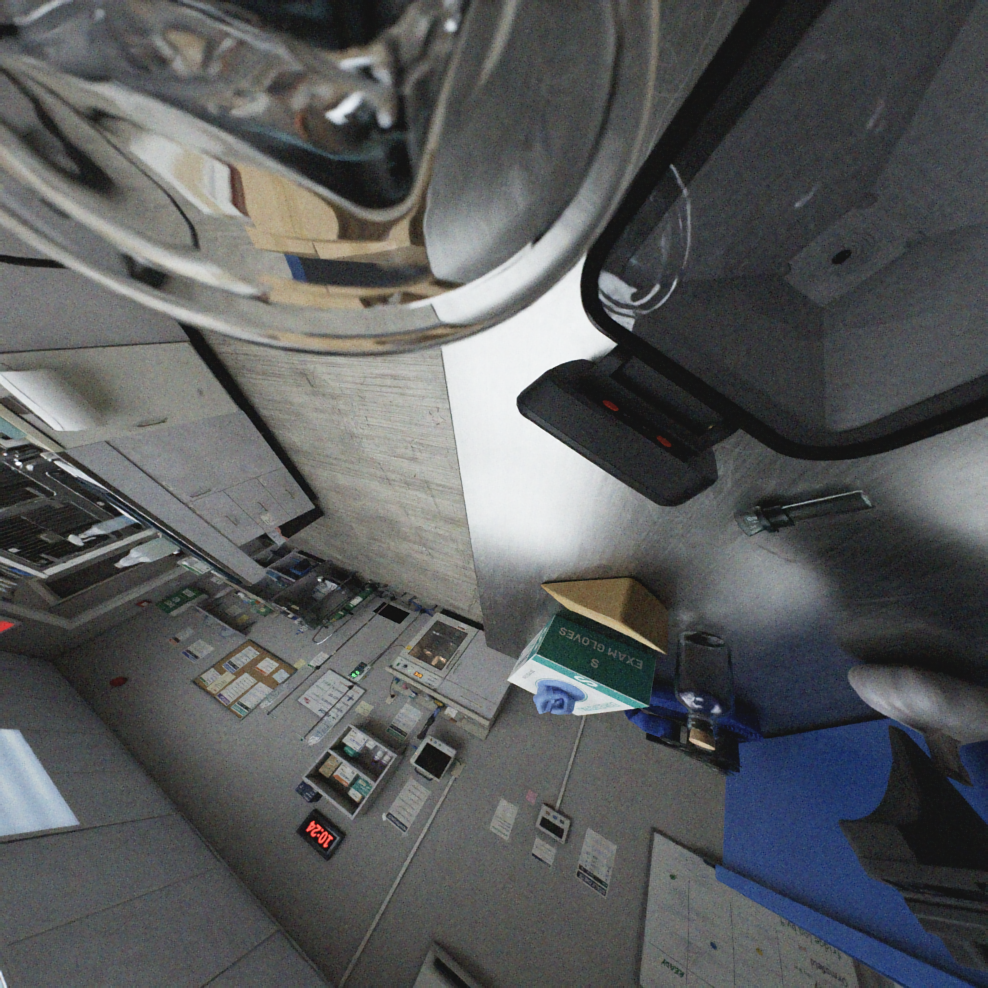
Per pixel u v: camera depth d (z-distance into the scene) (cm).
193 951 147.8
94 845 170.5
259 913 186.0
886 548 15.0
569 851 209.1
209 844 213.9
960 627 16.3
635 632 21.5
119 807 202.6
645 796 232.2
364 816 225.1
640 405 11.2
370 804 228.4
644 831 216.6
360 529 272.2
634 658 33.4
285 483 227.3
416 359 114.6
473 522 29.6
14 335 114.6
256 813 227.2
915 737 21.4
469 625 324.1
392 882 198.8
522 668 39.8
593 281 7.9
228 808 229.8
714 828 217.4
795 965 171.0
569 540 25.2
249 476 204.0
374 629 358.5
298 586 386.4
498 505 25.9
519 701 290.0
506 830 217.9
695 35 7.8
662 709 39.9
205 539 194.9
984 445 10.9
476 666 279.8
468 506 27.9
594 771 245.2
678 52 8.0
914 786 14.0
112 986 121.0
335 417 163.9
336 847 210.4
